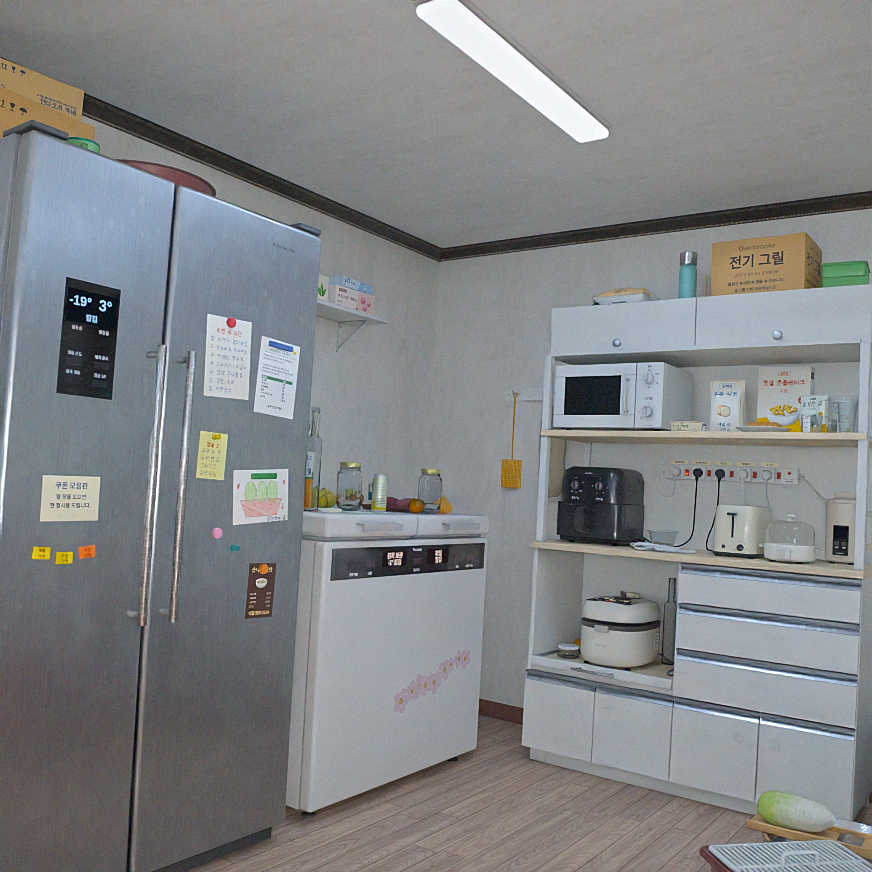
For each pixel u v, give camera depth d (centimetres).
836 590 271.8
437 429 426.6
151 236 205.9
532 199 347.5
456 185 336.3
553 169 313.5
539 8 207.7
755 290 308.2
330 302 341.2
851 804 264.6
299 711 262.7
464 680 324.4
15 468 179.1
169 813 211.6
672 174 310.9
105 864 196.8
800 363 324.7
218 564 224.0
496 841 254.5
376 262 394.7
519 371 401.8
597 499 335.1
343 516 268.1
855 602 268.2
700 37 216.1
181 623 214.5
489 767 323.4
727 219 347.9
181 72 251.5
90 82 260.5
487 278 416.5
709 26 210.6
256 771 235.2
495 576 400.4
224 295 224.5
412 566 296.9
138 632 204.3
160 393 201.6
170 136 297.3
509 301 408.1
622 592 334.4
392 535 288.4
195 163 310.7
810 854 203.0
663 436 311.9
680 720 297.6
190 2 212.8
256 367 233.9
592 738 316.7
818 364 321.3
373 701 281.0
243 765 231.3
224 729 225.9
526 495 394.3
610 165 306.2
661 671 321.2
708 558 296.5
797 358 314.1
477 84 250.0
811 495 319.1
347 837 251.3
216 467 223.1
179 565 206.5
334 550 264.7
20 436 180.0
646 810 286.2
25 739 181.1
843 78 231.5
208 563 221.3
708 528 340.8
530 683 332.9
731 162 296.1
